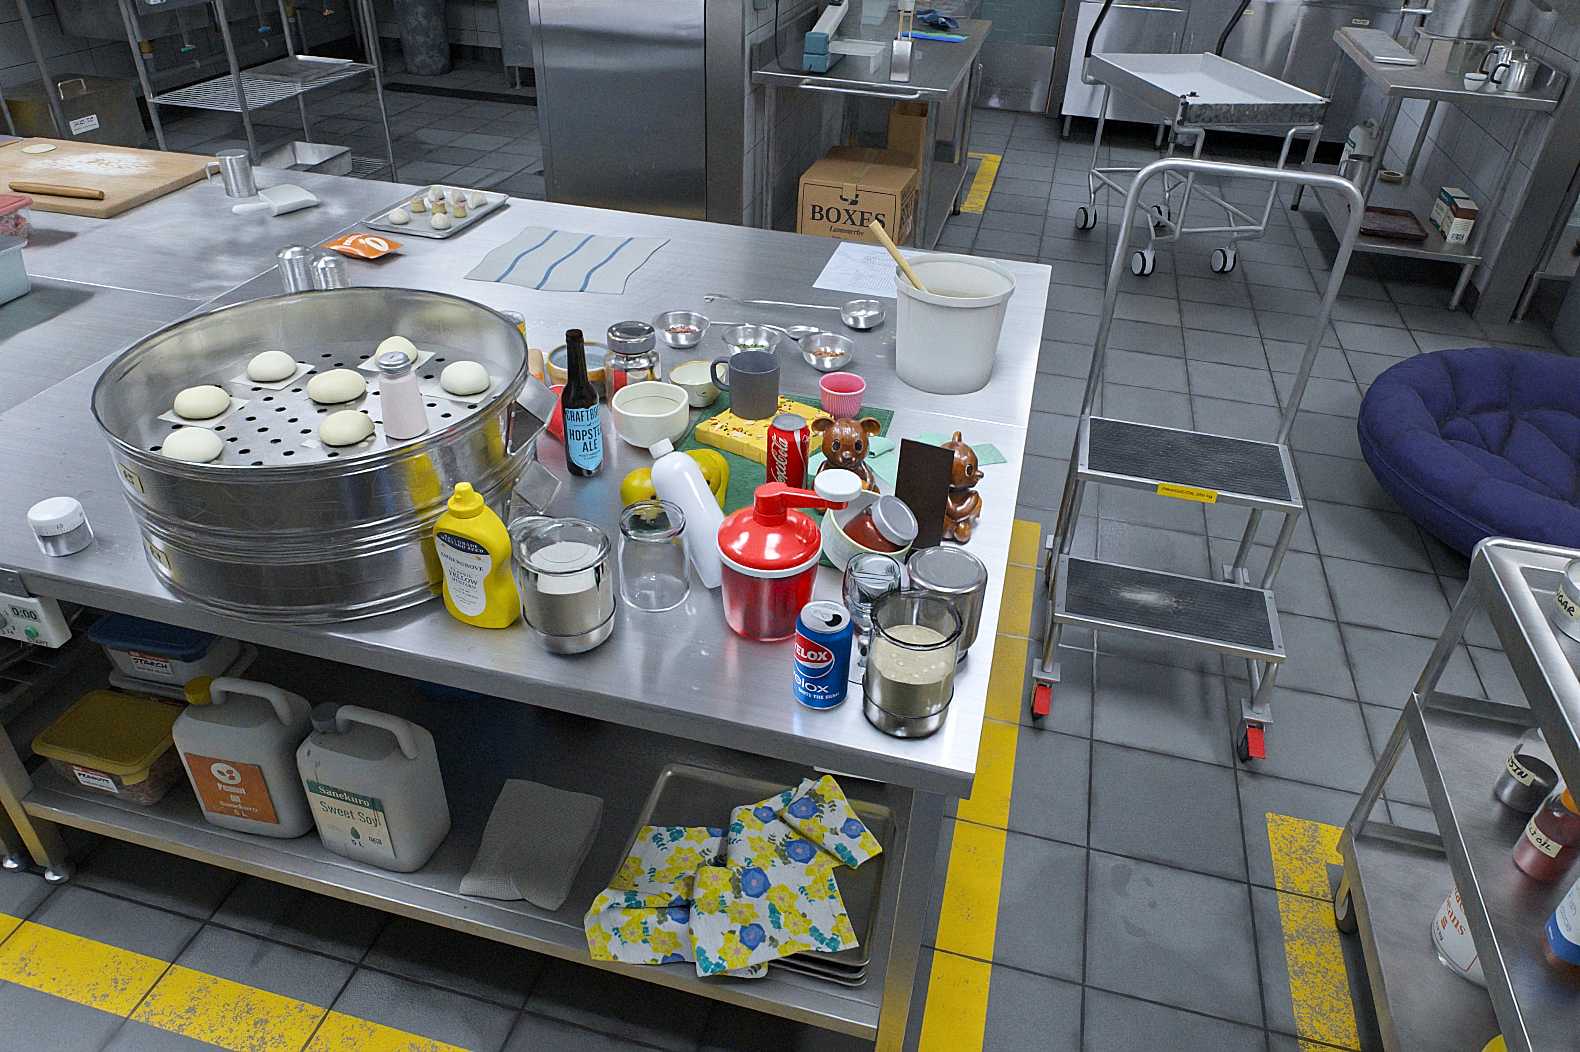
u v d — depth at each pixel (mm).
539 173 5516
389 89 6919
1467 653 2598
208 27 6520
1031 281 2358
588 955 1596
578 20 3636
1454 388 3238
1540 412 3219
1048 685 2443
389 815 1615
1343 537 3001
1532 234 4154
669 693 1233
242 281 2181
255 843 1730
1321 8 5761
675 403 1720
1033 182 5745
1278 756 2286
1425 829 2134
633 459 1661
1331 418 3601
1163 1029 1759
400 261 2305
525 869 1695
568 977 1794
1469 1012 1621
